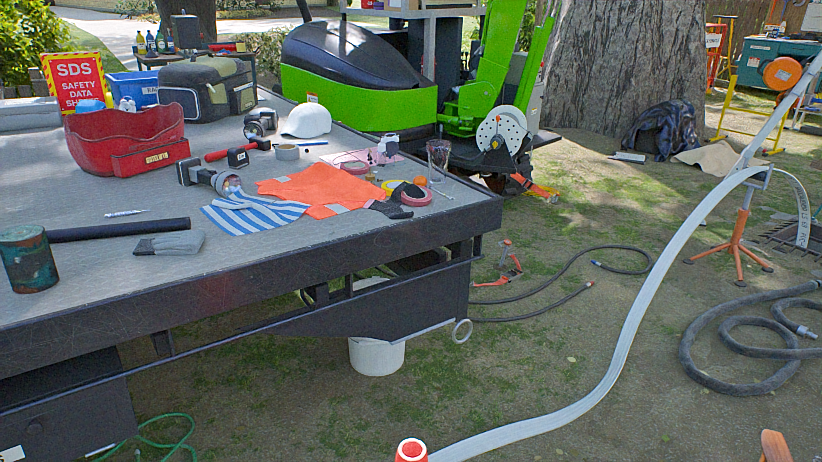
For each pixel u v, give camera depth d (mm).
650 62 6195
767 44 8714
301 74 3921
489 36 3789
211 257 1473
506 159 3596
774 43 8632
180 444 2105
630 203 4514
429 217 1721
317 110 2602
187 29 4187
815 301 3086
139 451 2074
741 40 9629
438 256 2086
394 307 1876
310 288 1690
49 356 1220
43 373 1410
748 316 2936
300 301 3063
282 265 1477
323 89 3788
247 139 2519
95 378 1401
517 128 3539
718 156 5435
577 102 6650
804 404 2399
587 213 4304
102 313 1251
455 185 2017
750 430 2253
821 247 4051
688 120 5805
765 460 1442
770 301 3167
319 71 3767
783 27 8838
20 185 1932
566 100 6658
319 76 3780
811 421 2305
